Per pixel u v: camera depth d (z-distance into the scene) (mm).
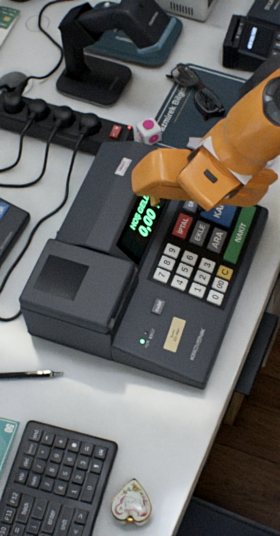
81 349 1416
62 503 1296
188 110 1662
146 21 1491
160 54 1726
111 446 1338
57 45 1757
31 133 1638
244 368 1522
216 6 1794
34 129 1624
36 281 1367
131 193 1437
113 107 1676
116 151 1493
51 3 1820
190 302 1416
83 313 1336
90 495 1295
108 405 1385
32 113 1600
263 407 2157
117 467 1335
